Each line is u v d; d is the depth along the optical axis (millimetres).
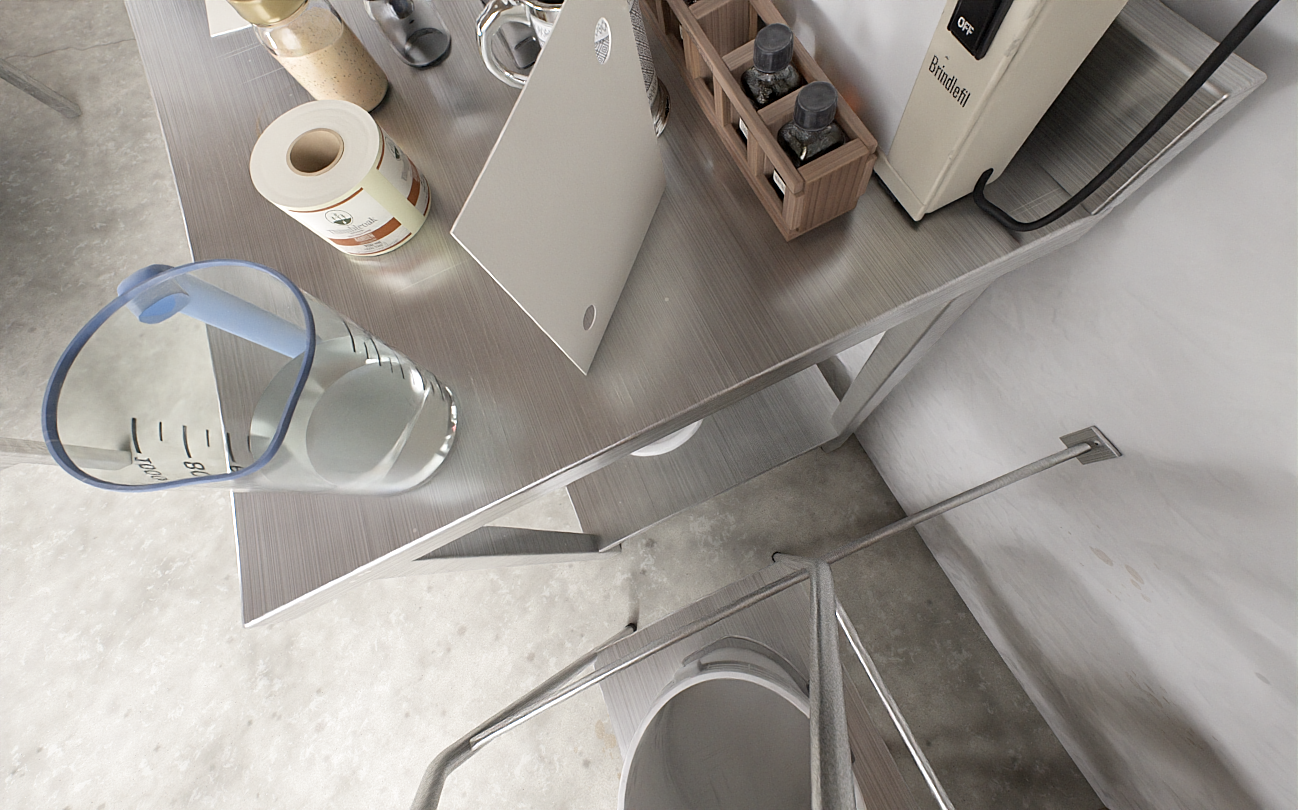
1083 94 338
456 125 495
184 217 506
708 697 810
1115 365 452
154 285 282
